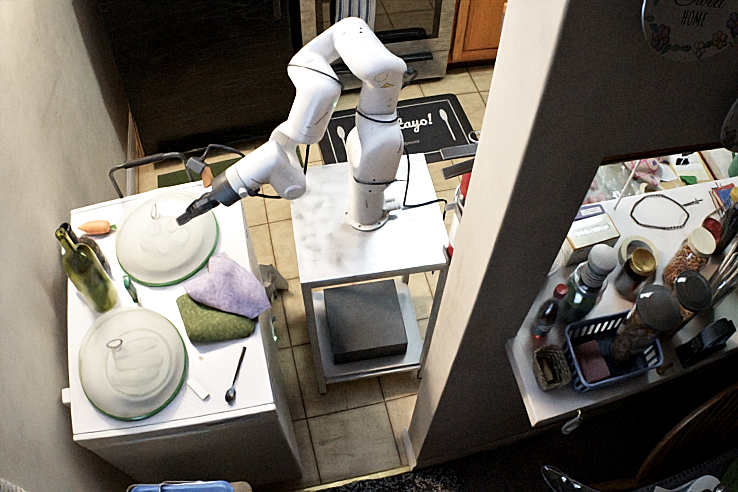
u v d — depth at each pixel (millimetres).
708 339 1139
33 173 1502
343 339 2175
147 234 1536
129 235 1545
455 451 2111
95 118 2265
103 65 2463
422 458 2074
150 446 1475
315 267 1599
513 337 1245
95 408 1387
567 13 542
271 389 1444
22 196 1400
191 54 2344
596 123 705
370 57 1154
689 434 1610
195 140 2771
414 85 3230
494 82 763
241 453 1687
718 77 670
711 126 765
